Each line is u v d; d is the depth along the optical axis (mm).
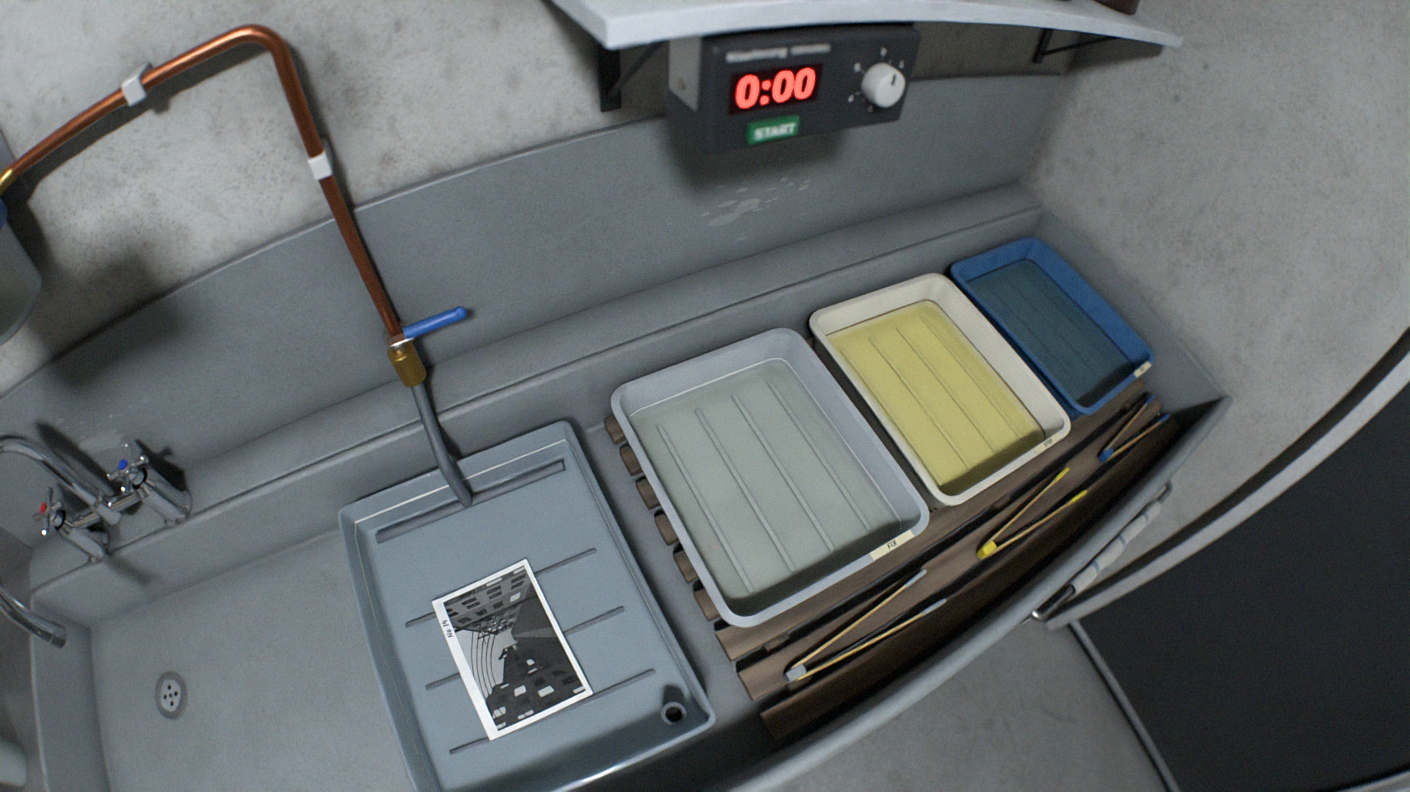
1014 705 1272
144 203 362
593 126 571
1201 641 948
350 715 565
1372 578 517
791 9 347
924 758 1206
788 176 738
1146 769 1114
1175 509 925
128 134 310
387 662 553
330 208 458
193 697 535
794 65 381
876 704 492
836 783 1179
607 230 673
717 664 638
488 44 448
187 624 592
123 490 447
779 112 411
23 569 471
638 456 688
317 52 371
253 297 491
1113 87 761
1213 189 666
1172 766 1045
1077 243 927
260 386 572
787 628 635
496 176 546
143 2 244
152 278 415
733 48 351
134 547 516
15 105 210
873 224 891
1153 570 1007
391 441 637
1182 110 659
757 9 337
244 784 485
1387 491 487
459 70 454
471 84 471
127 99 268
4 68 181
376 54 402
